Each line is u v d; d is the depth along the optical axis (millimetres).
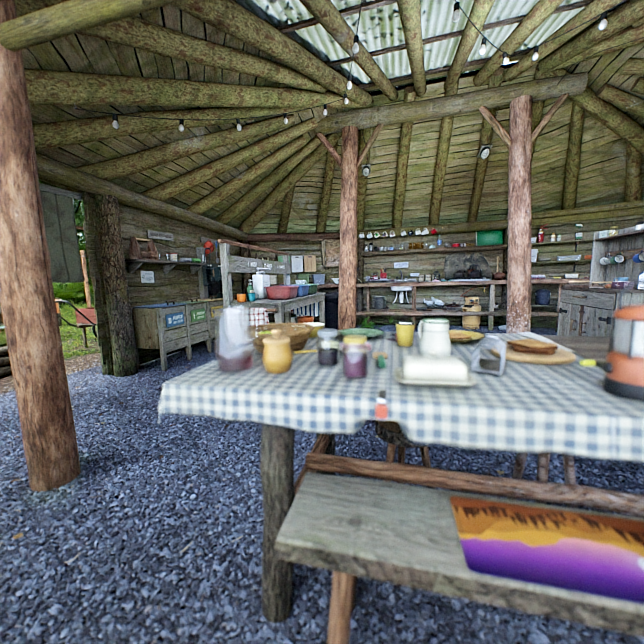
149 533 1254
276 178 4737
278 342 856
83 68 2289
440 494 812
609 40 2886
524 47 3254
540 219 5386
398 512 754
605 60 3225
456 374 726
